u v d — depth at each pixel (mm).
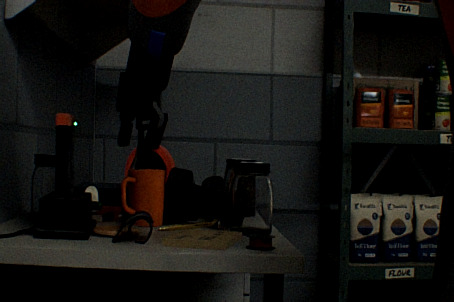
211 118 2730
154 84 1115
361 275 2400
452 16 745
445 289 776
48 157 1372
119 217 1567
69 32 2094
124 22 2264
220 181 2111
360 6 2401
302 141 2751
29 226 1318
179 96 2723
